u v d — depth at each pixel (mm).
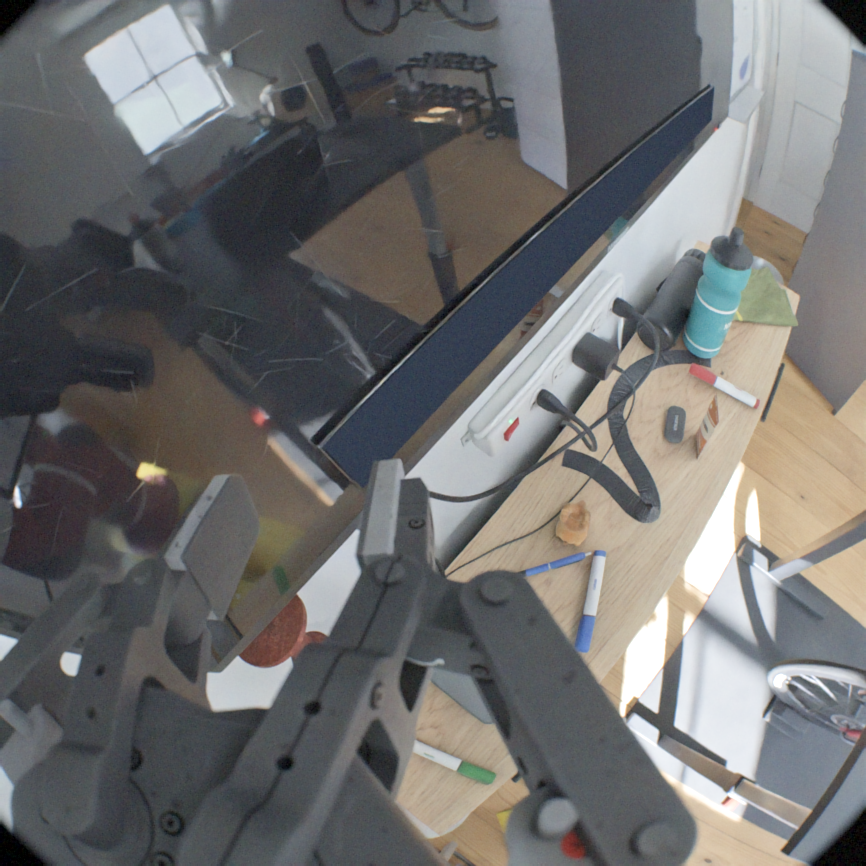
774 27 882
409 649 77
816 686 835
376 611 69
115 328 107
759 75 760
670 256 812
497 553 584
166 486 152
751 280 695
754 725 862
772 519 1166
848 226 800
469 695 459
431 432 288
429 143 155
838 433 1208
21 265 73
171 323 122
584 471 609
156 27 61
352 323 185
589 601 509
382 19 104
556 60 170
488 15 127
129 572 81
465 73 142
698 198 787
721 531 1207
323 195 138
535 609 65
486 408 485
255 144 108
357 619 68
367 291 180
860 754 169
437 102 144
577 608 523
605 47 186
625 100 236
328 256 155
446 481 531
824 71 850
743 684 946
